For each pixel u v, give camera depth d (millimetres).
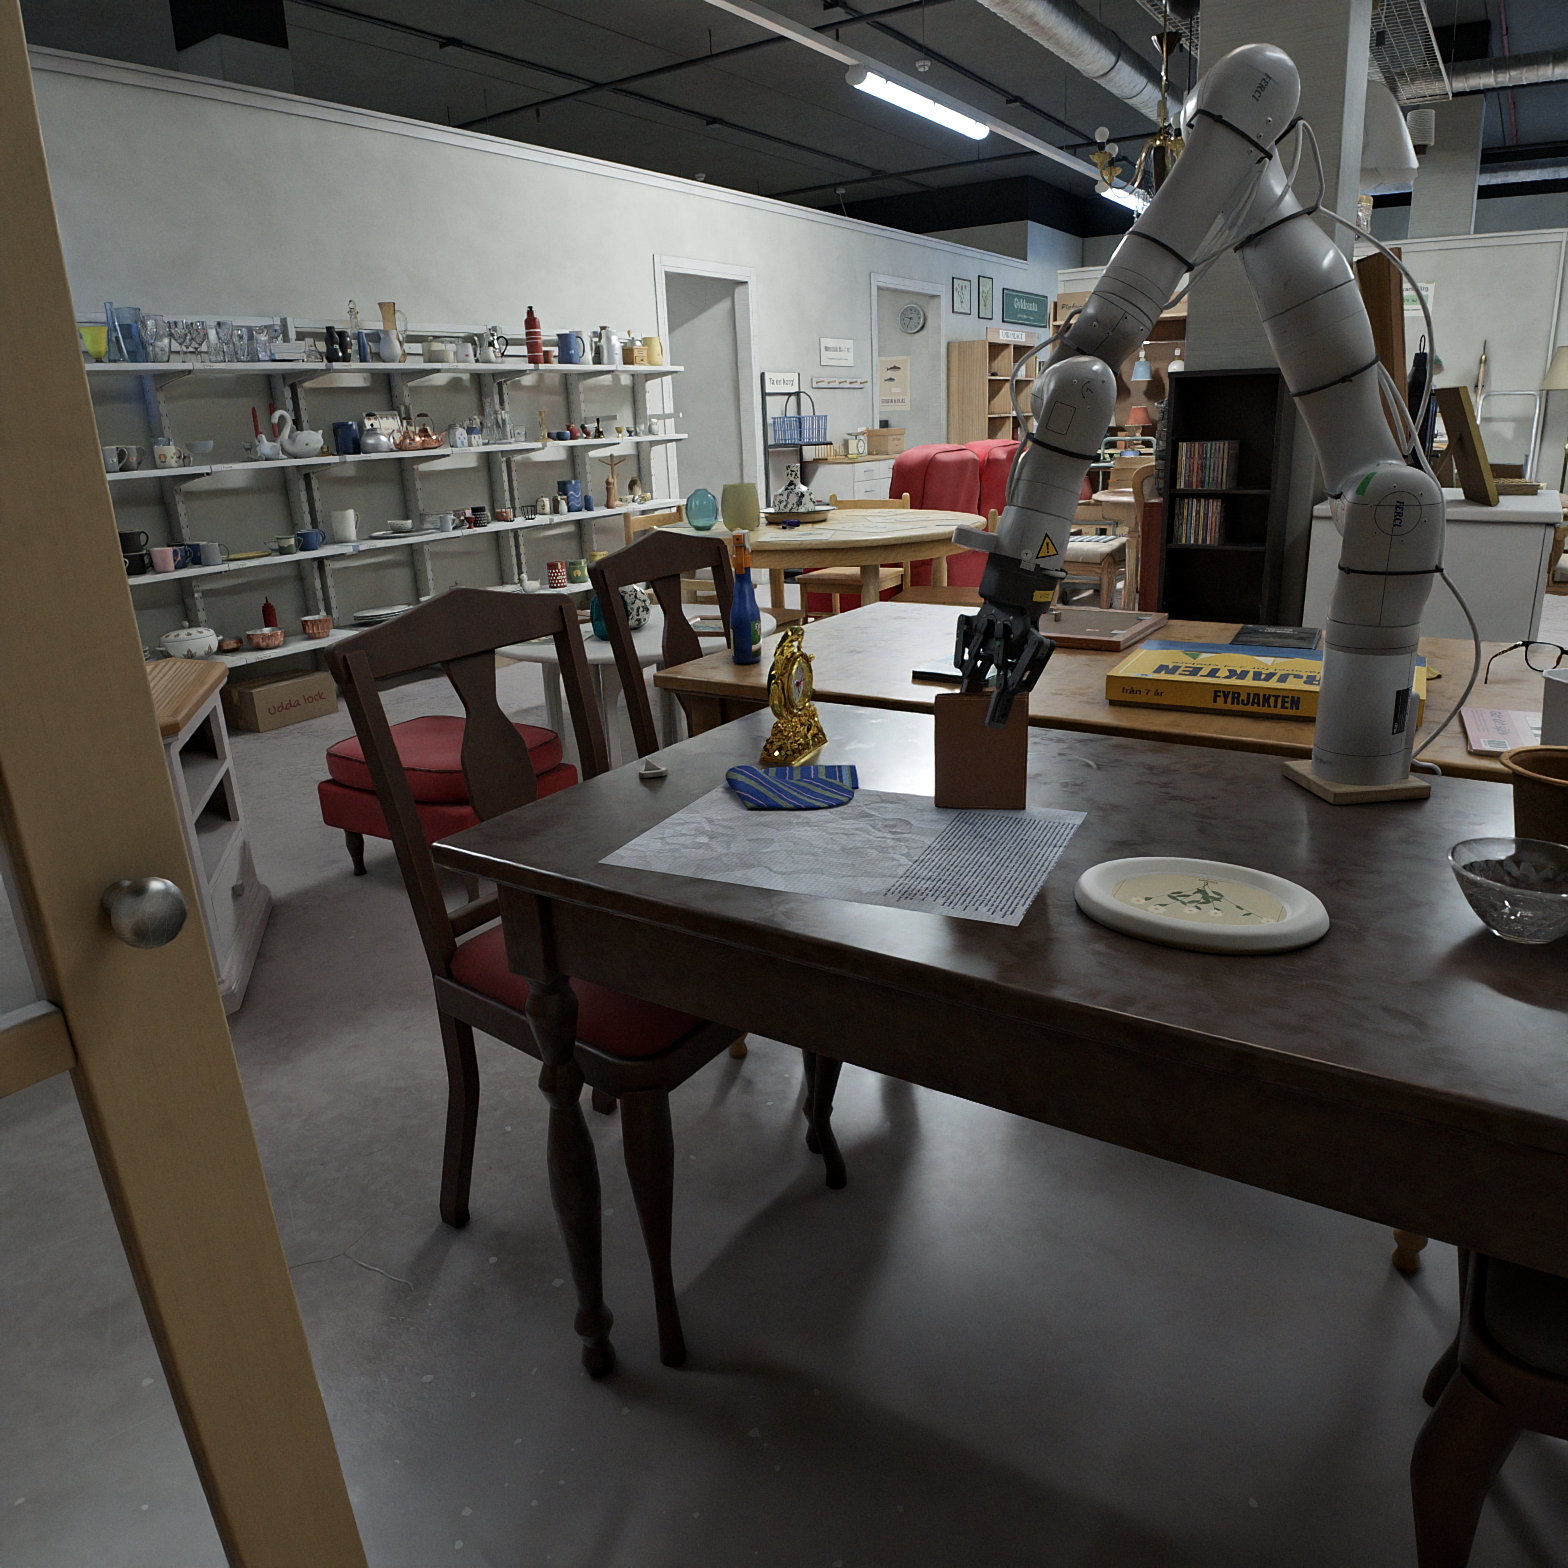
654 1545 1195
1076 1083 887
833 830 1161
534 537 6355
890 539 4153
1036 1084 909
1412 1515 1175
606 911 1070
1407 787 1167
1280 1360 1392
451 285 5613
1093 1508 1213
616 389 6726
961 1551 1173
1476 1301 886
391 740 1444
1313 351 1069
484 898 1580
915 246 9481
